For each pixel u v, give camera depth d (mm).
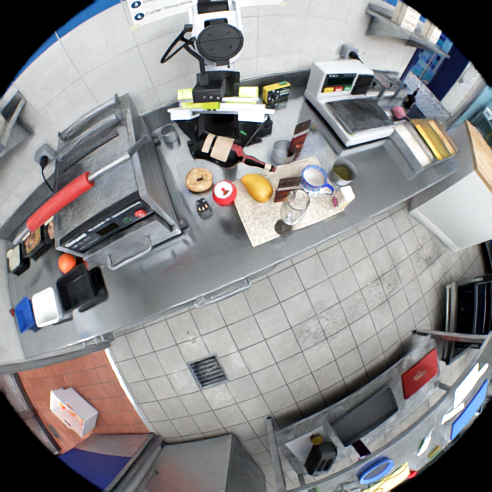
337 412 1084
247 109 318
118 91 519
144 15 288
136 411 1278
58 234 407
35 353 555
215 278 648
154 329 1452
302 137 683
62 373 1304
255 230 675
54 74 286
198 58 214
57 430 1062
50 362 711
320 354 1415
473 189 891
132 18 278
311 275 1542
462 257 1559
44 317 597
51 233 645
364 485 404
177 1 284
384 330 1439
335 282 1530
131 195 425
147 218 512
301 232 678
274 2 369
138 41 375
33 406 1088
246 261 659
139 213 460
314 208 691
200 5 181
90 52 311
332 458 837
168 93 644
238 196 699
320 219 683
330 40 581
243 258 661
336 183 716
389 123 689
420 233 1613
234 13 187
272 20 454
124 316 618
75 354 964
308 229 680
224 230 679
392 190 716
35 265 648
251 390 1358
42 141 472
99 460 663
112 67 416
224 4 186
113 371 1358
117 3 190
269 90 730
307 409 1311
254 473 975
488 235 1013
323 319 1473
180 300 633
